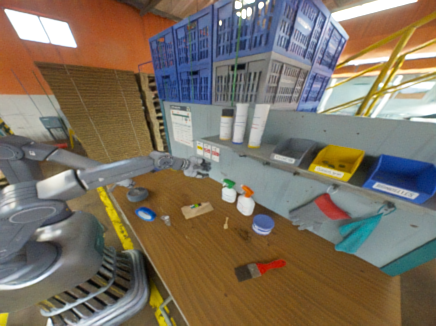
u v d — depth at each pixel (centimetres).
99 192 217.6
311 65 90.1
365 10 184.4
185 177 127.5
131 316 93.8
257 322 46.6
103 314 84.6
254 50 66.2
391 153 46.0
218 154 104.6
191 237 74.1
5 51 334.3
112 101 203.6
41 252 50.6
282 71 73.3
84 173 35.3
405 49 232.1
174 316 97.0
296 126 62.2
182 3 437.2
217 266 61.7
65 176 34.2
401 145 43.9
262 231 74.5
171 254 66.1
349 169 48.4
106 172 37.5
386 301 51.9
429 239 47.8
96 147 217.2
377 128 45.9
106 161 234.3
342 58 283.1
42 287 54.5
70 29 387.1
